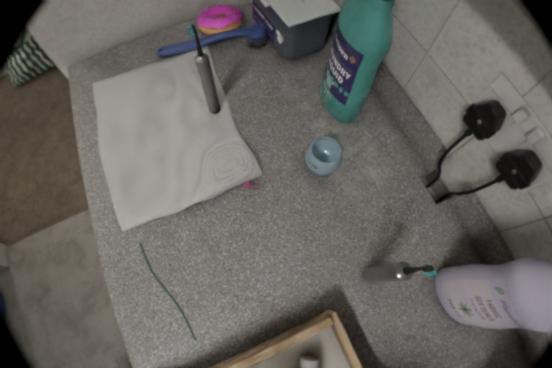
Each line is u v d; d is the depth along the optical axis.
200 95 0.533
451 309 0.391
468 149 0.400
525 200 0.335
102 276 1.247
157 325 0.394
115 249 0.428
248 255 0.434
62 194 1.375
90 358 1.119
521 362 0.384
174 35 0.589
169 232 0.442
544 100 0.261
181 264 0.425
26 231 1.297
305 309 0.410
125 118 0.510
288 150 0.499
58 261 1.258
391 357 0.390
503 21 0.266
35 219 1.322
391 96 0.508
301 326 0.364
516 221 0.361
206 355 0.383
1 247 1.213
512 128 0.317
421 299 0.420
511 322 0.288
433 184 0.515
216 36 0.546
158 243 0.435
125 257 0.425
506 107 0.312
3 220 1.308
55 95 1.593
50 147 1.467
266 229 0.449
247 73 0.556
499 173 0.362
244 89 0.542
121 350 1.142
